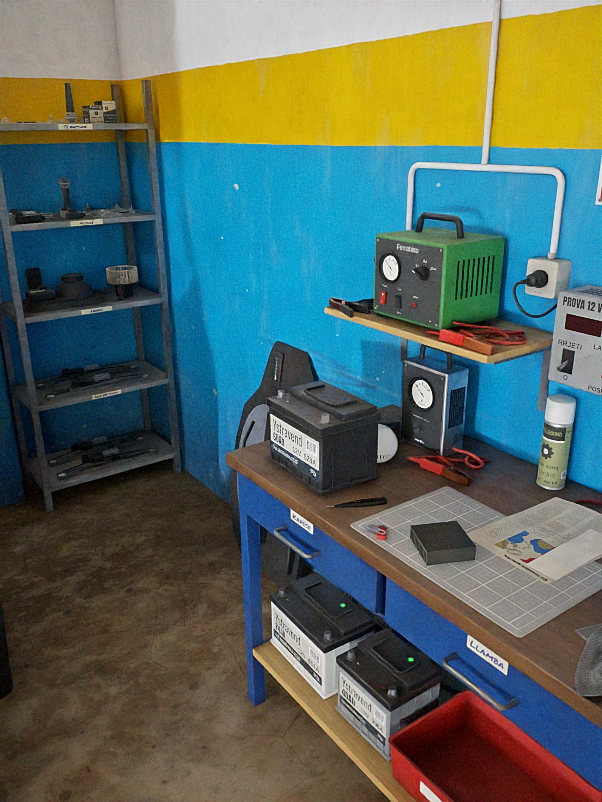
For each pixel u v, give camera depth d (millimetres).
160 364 3654
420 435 1869
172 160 3051
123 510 3300
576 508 1563
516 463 1795
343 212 2193
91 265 3478
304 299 2468
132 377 3447
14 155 3136
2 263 3239
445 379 1750
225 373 3079
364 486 1689
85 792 1892
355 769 1950
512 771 1669
